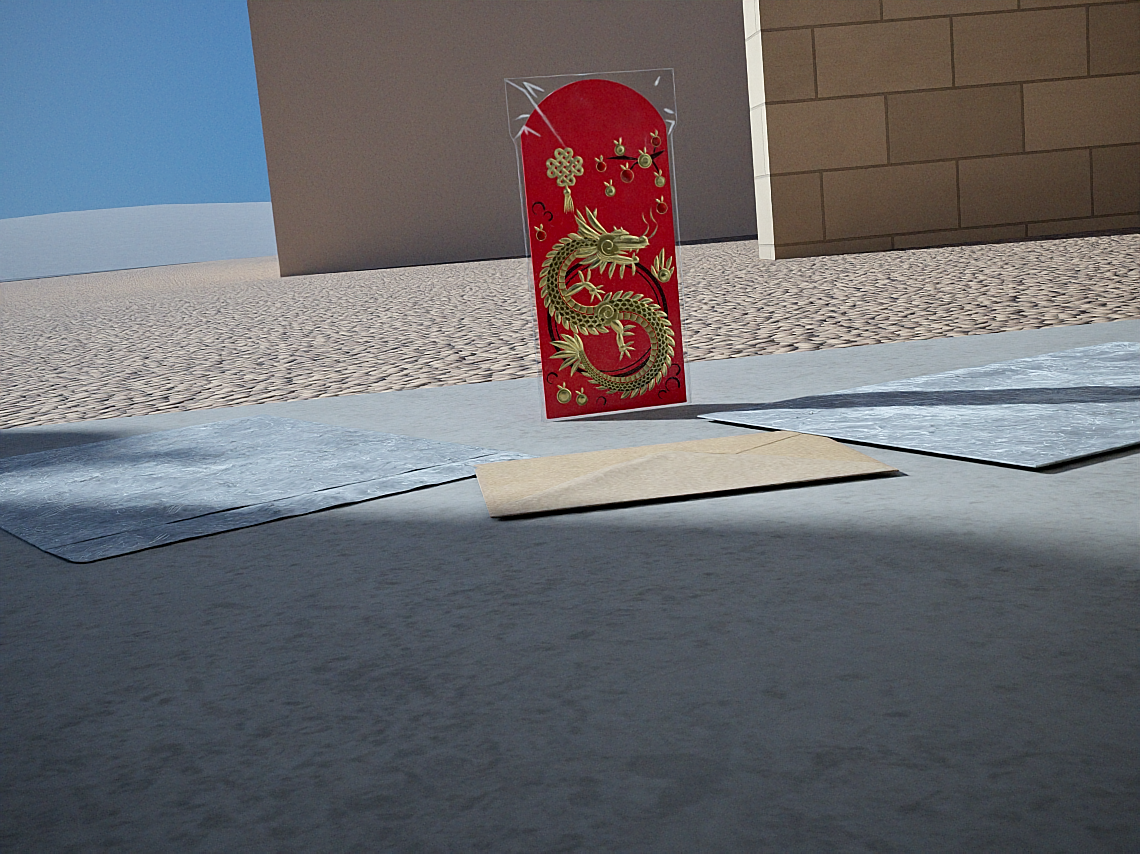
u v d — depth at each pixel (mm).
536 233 768
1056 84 3742
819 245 3753
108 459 777
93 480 703
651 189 781
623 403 794
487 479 606
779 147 3702
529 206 765
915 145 3734
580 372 786
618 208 778
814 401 741
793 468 559
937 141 3737
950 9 3685
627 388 793
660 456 595
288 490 628
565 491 550
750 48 3791
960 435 599
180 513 593
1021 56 3721
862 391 765
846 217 3748
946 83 3715
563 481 581
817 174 3723
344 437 773
